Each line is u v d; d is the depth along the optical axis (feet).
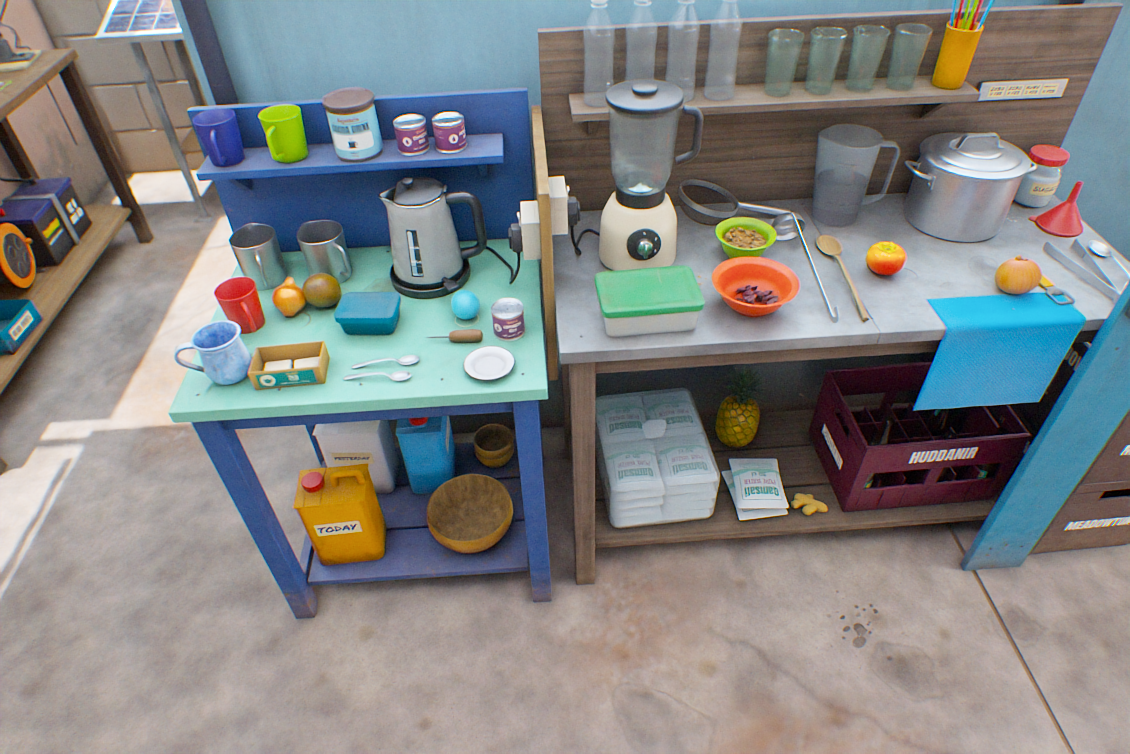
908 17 4.971
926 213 5.356
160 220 11.521
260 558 6.819
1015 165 5.059
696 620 6.225
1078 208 6.458
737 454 6.974
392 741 5.565
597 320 4.801
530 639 6.146
